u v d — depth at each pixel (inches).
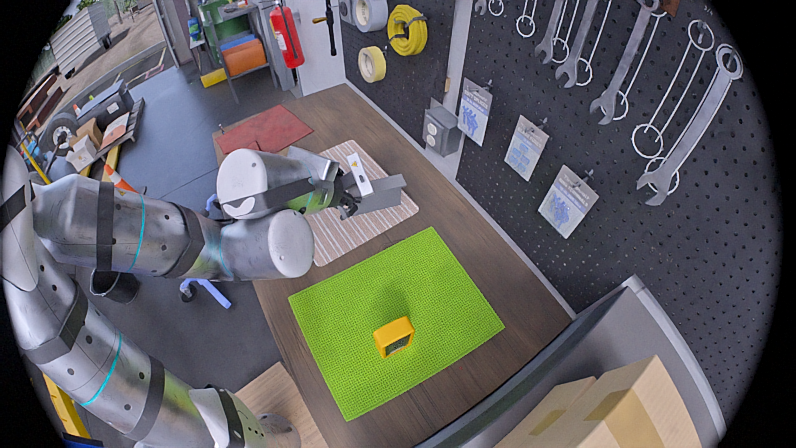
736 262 8.92
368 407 21.05
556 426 9.33
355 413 20.75
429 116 29.77
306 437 23.39
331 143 38.89
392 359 23.33
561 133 18.46
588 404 9.08
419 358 23.37
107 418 6.14
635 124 13.04
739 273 8.75
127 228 9.80
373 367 22.96
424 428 20.15
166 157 92.35
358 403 21.22
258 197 13.92
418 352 23.67
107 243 8.85
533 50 16.87
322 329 24.76
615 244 17.91
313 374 22.59
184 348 54.66
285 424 23.41
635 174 14.45
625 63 10.64
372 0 25.31
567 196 19.04
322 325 24.96
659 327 15.53
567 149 18.63
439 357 23.39
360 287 27.09
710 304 11.19
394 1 26.43
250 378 52.42
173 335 56.11
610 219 17.59
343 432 19.92
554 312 25.47
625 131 13.88
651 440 6.01
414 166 36.28
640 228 15.47
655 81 10.57
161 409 8.23
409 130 37.87
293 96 110.84
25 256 3.97
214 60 127.82
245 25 115.25
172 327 57.20
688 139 9.24
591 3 10.33
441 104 30.80
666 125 11.16
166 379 9.43
